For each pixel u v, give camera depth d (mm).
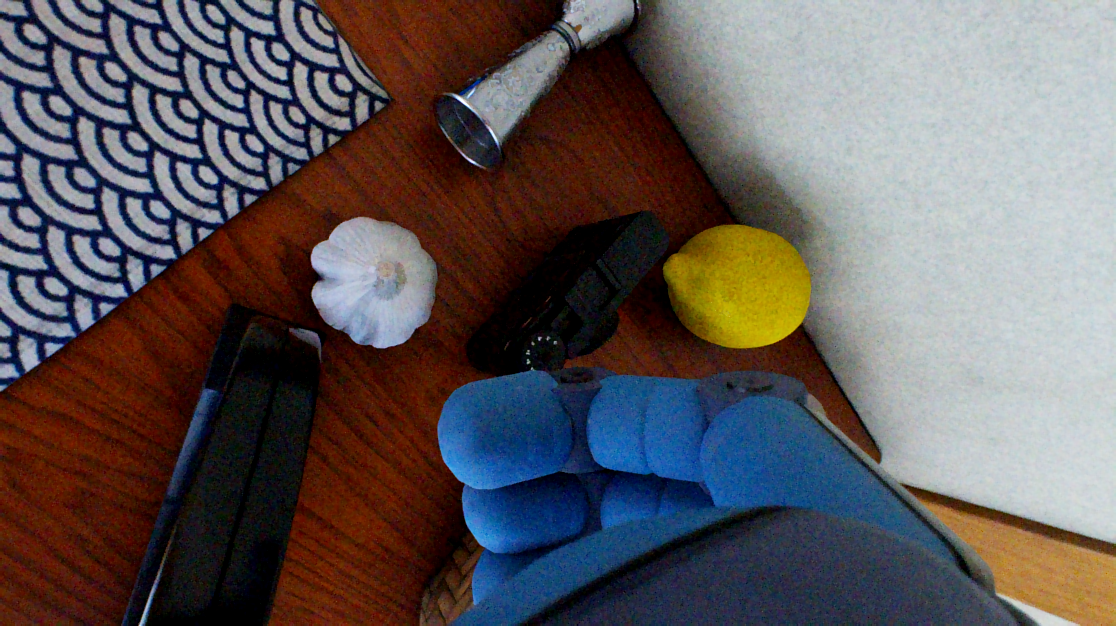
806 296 314
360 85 257
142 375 230
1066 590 427
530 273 309
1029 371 308
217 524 98
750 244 301
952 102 230
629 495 76
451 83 280
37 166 207
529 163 303
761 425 53
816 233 339
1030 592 468
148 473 234
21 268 206
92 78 212
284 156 245
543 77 264
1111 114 194
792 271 302
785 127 296
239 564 98
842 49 244
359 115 258
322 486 267
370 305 229
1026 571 447
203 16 227
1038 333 286
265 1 237
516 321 264
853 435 457
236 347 214
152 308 230
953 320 318
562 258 291
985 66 211
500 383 73
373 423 276
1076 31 183
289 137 245
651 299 349
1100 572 380
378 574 284
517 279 306
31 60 203
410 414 284
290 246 252
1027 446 354
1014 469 380
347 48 254
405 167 273
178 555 93
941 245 286
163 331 232
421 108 274
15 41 200
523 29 295
